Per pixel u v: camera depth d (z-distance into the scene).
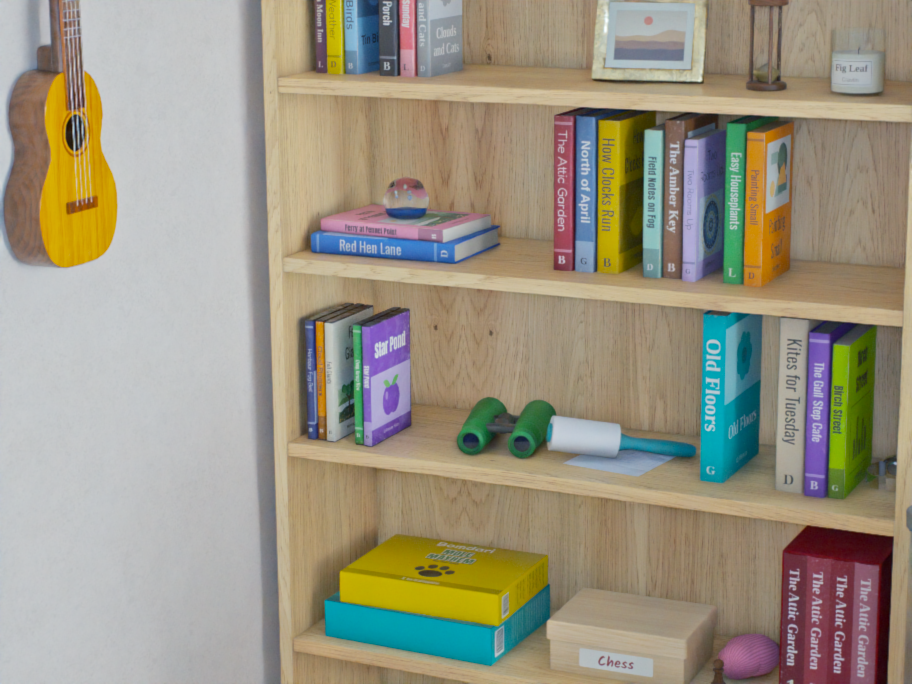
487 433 3.119
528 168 3.226
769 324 3.108
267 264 3.206
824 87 2.866
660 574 3.275
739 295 2.819
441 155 3.287
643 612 3.128
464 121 3.256
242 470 3.195
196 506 3.083
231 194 3.091
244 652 3.252
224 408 3.129
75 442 2.788
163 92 2.902
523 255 3.113
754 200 2.848
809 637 2.935
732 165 2.859
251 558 3.245
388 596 3.202
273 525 3.298
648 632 3.047
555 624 3.093
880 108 2.673
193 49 2.961
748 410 3.036
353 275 3.067
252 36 3.104
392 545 3.347
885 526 2.790
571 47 3.152
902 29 2.929
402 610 3.197
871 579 2.875
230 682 3.221
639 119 2.988
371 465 3.123
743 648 3.062
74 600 2.820
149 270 2.911
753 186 2.844
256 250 3.172
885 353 3.040
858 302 2.770
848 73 2.751
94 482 2.837
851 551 2.919
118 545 2.905
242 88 3.091
